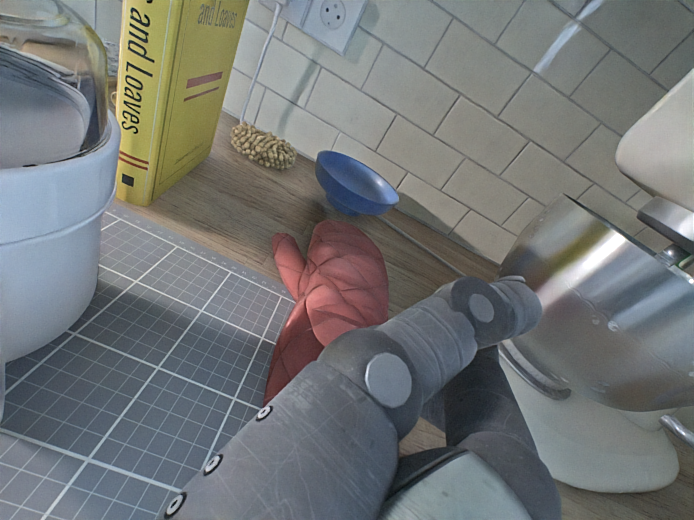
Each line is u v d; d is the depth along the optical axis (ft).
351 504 0.169
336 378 0.224
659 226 0.781
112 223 0.788
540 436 0.829
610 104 1.537
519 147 1.700
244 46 1.609
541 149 1.691
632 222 1.844
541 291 0.830
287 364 0.633
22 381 0.477
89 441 0.463
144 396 0.541
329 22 1.478
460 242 2.067
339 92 1.669
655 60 1.422
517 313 0.330
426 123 1.696
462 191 1.877
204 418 0.560
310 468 0.174
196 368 0.620
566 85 1.519
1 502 0.383
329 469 0.175
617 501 0.940
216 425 0.561
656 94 1.491
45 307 0.432
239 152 1.481
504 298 0.332
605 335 0.714
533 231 0.928
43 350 0.519
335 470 0.176
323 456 0.179
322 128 1.783
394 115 1.695
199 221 0.968
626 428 1.066
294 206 1.344
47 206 0.330
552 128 1.629
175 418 0.539
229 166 1.329
